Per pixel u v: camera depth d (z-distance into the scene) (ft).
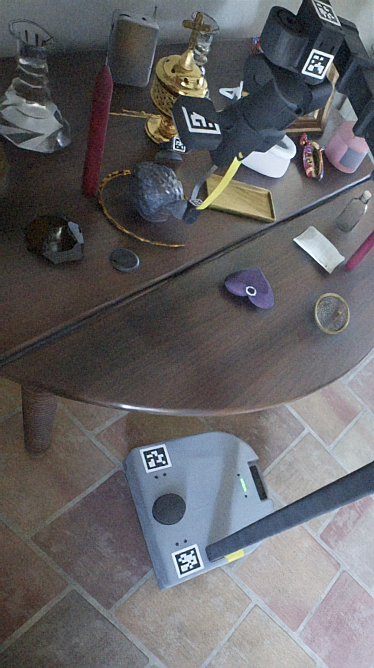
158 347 2.257
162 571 3.642
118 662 3.588
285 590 4.497
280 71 1.815
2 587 3.386
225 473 4.076
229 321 2.534
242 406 2.386
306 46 1.746
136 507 3.921
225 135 2.026
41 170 2.275
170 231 2.547
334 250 3.096
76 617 3.554
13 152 2.233
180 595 3.991
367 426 5.828
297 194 3.230
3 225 2.079
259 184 3.063
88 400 2.012
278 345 2.653
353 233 3.403
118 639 3.643
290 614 4.436
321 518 5.000
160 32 3.159
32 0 2.419
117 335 2.170
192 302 2.454
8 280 2.003
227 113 1.928
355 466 5.497
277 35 1.674
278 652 4.247
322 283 3.034
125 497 4.049
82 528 3.792
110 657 3.573
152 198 2.326
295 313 2.812
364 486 2.005
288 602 4.469
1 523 3.521
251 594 4.314
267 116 1.895
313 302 2.927
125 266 2.295
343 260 3.206
